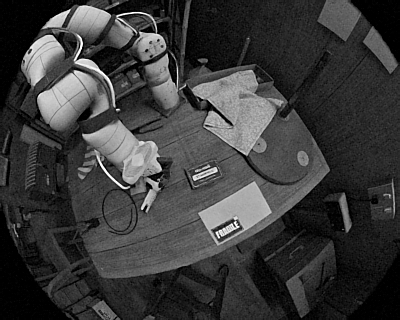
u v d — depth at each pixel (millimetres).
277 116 507
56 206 1016
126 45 211
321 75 340
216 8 536
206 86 519
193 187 429
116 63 1054
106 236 375
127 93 1485
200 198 435
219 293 622
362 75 151
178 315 734
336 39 157
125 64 1096
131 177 197
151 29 1044
